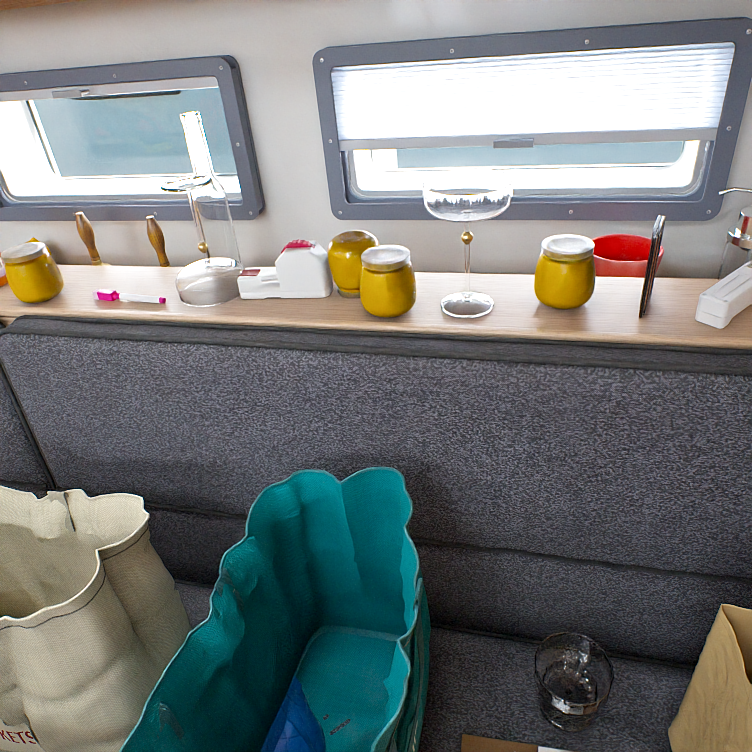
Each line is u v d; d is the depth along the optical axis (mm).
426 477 753
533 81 881
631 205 929
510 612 850
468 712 757
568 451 682
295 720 556
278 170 1076
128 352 782
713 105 838
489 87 900
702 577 735
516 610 844
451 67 893
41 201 1240
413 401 702
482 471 726
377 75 930
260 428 783
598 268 878
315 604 832
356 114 968
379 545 752
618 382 631
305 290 841
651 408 632
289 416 760
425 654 703
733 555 705
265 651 713
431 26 889
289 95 996
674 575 742
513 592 825
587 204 944
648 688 766
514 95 891
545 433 678
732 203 924
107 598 614
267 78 989
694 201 904
